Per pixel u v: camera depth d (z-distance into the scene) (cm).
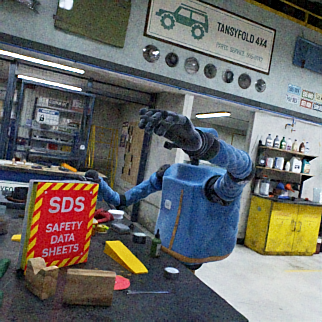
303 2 571.8
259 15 520.1
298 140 576.3
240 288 345.9
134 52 440.4
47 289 91.7
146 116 61.2
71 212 115.6
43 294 90.8
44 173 339.5
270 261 466.1
